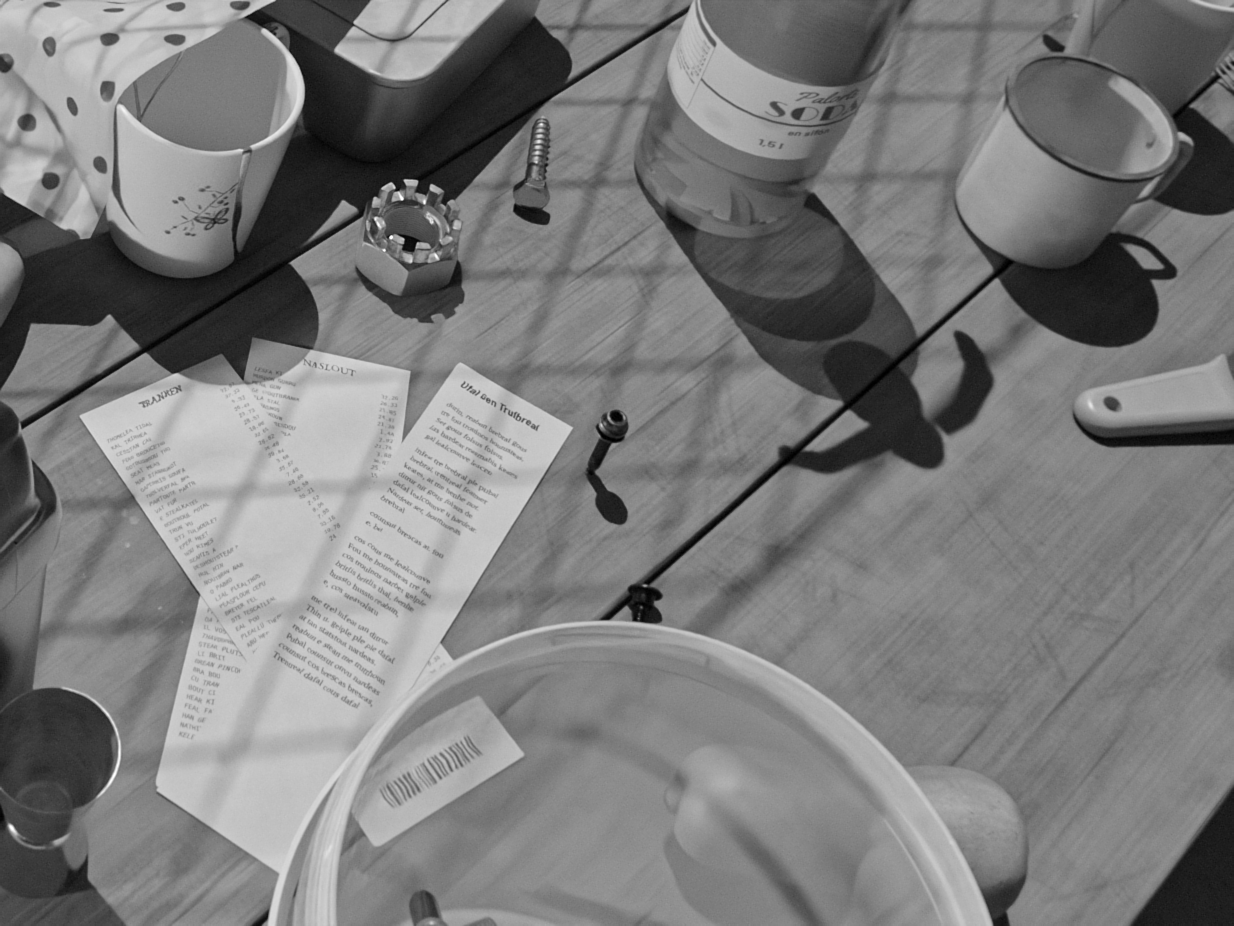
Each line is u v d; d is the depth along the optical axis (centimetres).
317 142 93.9
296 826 69.6
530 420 84.1
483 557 78.8
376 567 77.5
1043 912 71.7
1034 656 79.6
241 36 84.6
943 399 88.6
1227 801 162.0
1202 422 88.5
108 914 66.5
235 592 75.8
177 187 80.6
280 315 86.1
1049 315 93.3
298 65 91.1
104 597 75.0
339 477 80.4
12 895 66.5
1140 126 94.3
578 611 77.8
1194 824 75.3
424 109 92.2
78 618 74.2
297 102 81.4
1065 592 82.1
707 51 87.2
